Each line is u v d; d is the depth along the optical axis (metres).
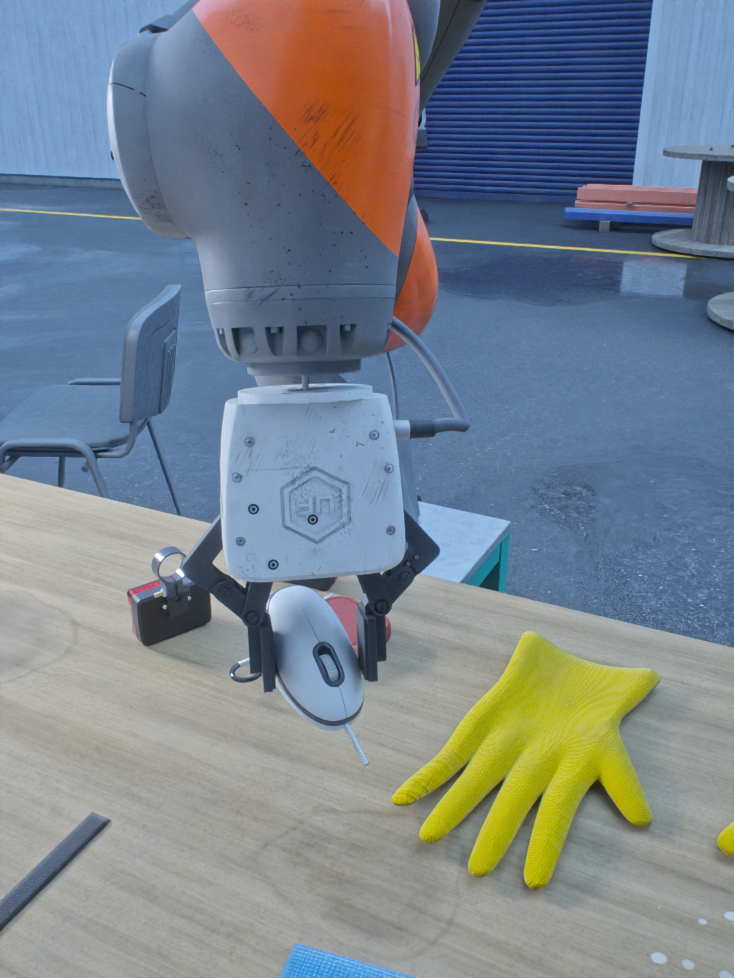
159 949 0.492
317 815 0.582
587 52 9.863
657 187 8.927
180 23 0.420
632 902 0.518
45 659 0.744
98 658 0.744
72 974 0.479
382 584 0.502
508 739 0.629
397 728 0.660
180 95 0.409
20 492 1.052
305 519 0.473
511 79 10.333
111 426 2.374
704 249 7.161
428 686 0.706
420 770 0.600
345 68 0.400
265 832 0.569
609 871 0.539
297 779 0.613
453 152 10.966
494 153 10.747
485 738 0.632
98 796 0.599
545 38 10.000
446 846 0.558
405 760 0.629
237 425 0.461
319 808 0.588
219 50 0.399
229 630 0.781
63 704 0.689
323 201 0.415
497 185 10.880
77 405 2.515
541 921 0.507
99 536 0.947
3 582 0.860
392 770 0.620
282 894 0.525
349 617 0.757
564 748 0.622
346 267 0.430
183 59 0.408
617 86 9.869
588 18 9.729
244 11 0.398
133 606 0.746
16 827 0.575
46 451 2.258
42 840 0.564
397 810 0.586
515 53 10.203
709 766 0.621
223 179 0.414
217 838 0.565
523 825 0.573
